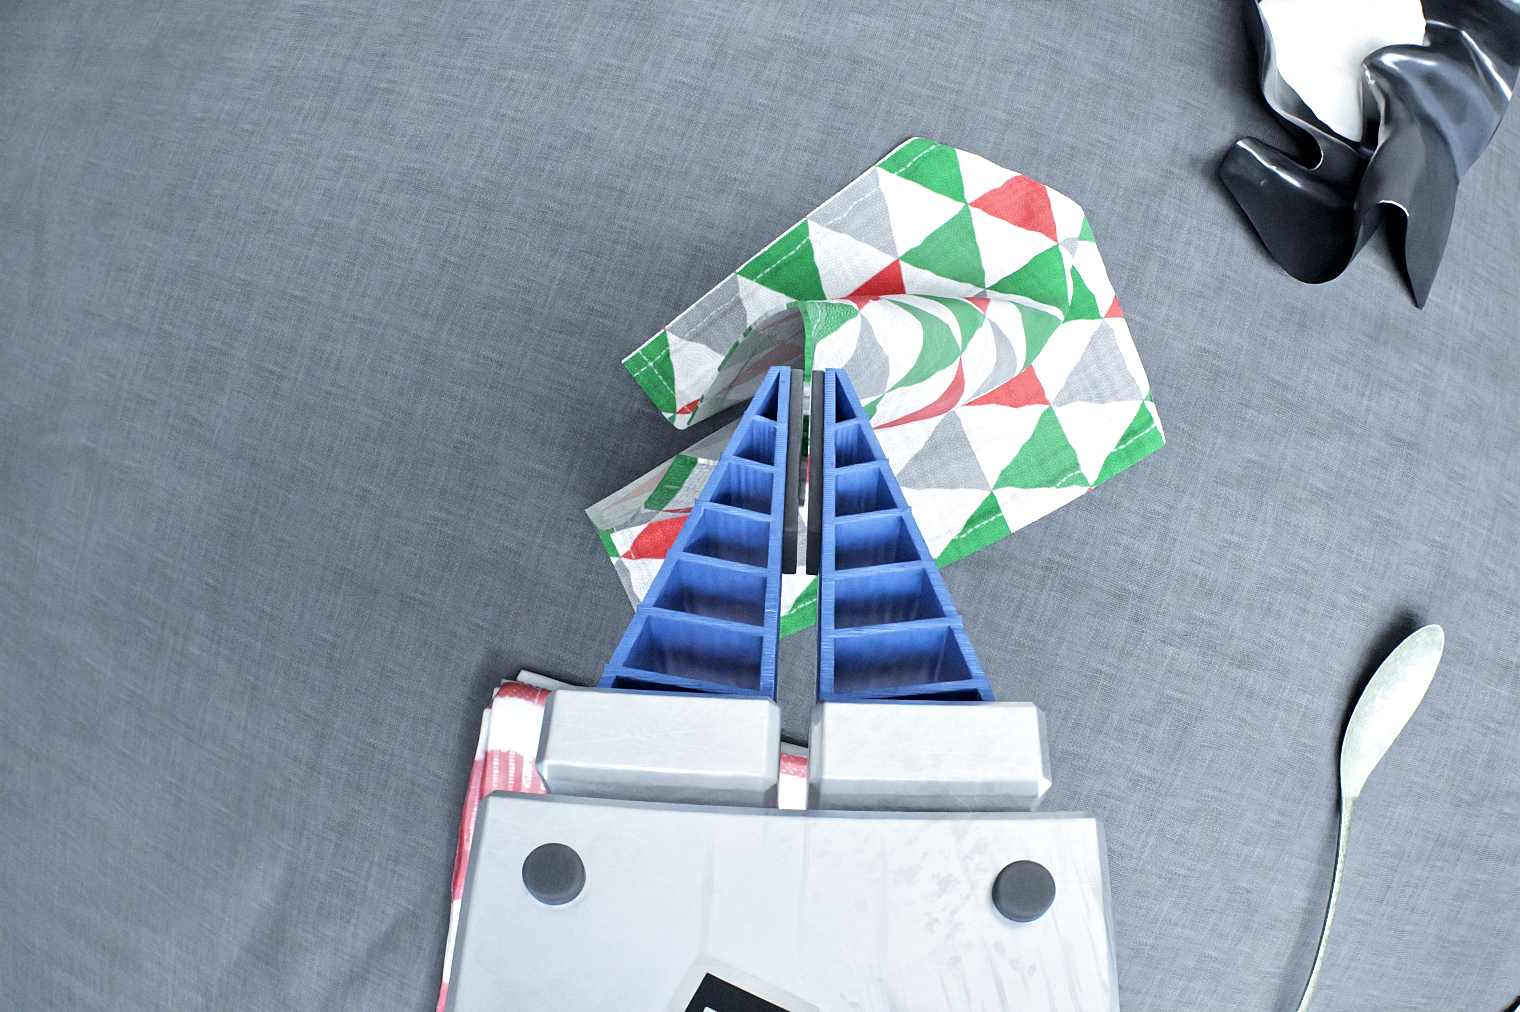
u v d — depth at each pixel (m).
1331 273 0.309
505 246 0.349
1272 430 0.333
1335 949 0.333
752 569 0.130
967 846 0.094
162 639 0.361
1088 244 0.333
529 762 0.334
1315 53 0.325
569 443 0.348
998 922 0.089
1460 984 0.329
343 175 0.352
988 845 0.094
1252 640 0.335
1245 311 0.333
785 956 0.087
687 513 0.177
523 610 0.350
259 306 0.355
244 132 0.355
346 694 0.355
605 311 0.347
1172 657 0.337
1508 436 0.326
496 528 0.350
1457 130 0.311
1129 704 0.338
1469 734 0.329
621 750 0.109
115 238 0.360
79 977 0.369
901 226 0.339
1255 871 0.335
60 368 0.363
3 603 0.367
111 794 0.364
